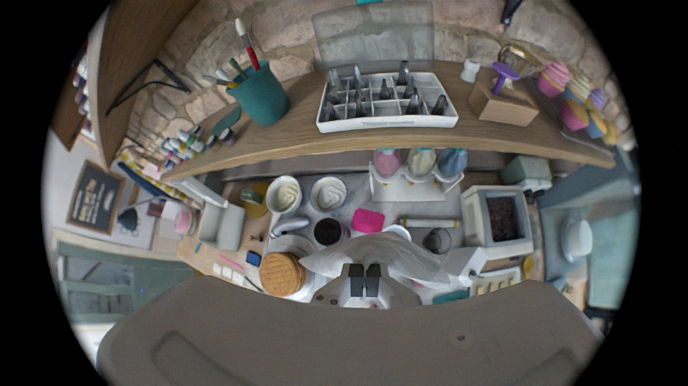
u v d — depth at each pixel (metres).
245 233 0.681
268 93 0.195
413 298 0.059
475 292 0.369
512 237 0.326
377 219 0.556
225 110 0.359
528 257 0.316
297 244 0.510
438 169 0.405
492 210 0.374
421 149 0.316
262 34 0.203
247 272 0.607
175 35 0.124
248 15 0.155
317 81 0.269
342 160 0.630
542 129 0.120
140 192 0.900
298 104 0.252
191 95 0.313
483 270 0.389
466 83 0.185
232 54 0.233
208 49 0.197
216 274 0.644
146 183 0.806
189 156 0.301
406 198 0.551
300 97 0.260
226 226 0.602
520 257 0.346
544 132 0.117
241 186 0.798
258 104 0.199
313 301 0.063
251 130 0.263
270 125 0.250
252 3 0.134
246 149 0.244
